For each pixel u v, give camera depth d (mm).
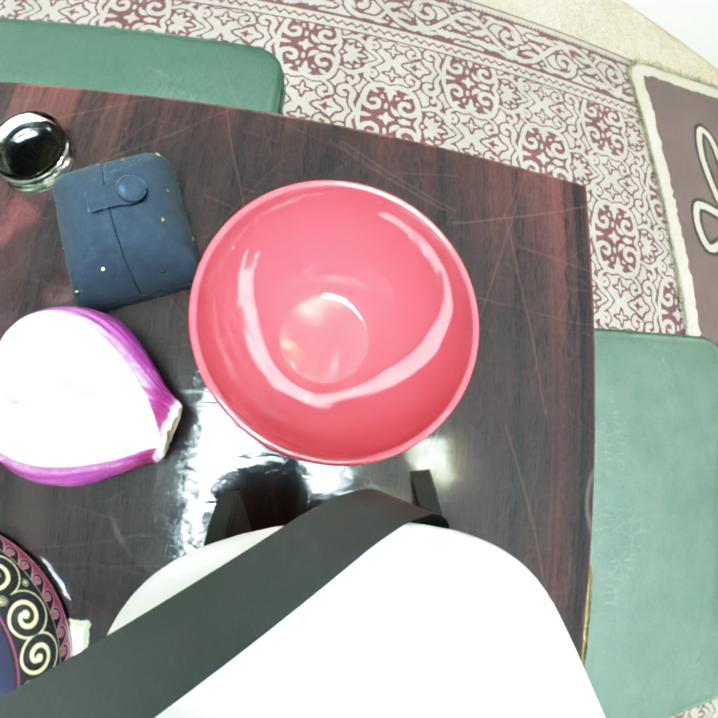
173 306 224
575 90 1094
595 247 1018
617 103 1122
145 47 430
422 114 975
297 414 205
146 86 420
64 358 163
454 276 201
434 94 992
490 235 268
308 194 192
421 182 264
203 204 235
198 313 174
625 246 1040
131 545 203
